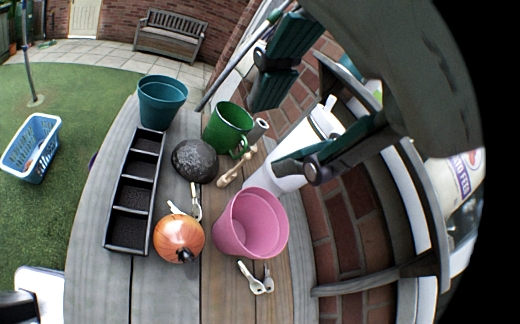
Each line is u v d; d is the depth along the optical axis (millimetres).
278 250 201
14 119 853
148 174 273
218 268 248
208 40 2661
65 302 119
